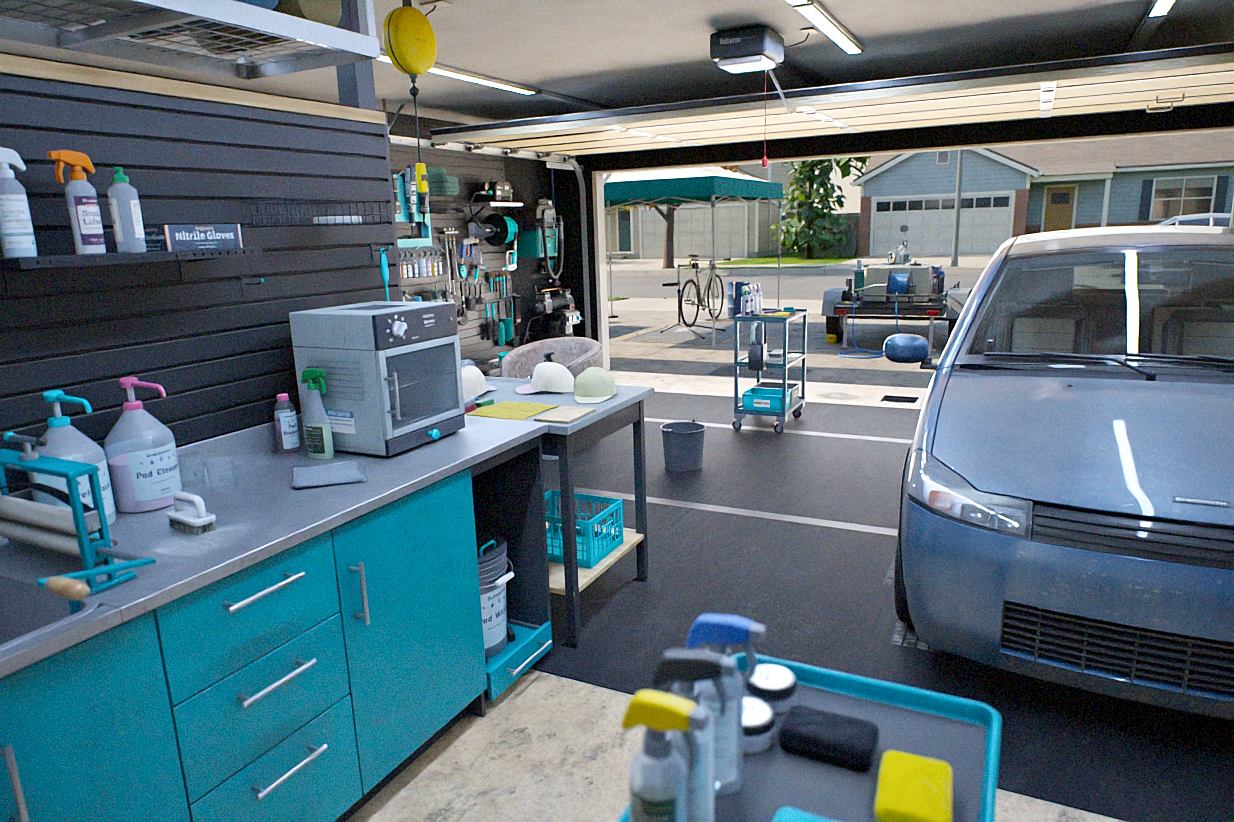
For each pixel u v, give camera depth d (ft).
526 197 26.799
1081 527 7.508
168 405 7.350
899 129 22.749
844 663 9.503
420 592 7.526
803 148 24.045
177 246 6.761
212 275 7.649
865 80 18.584
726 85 18.606
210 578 5.483
